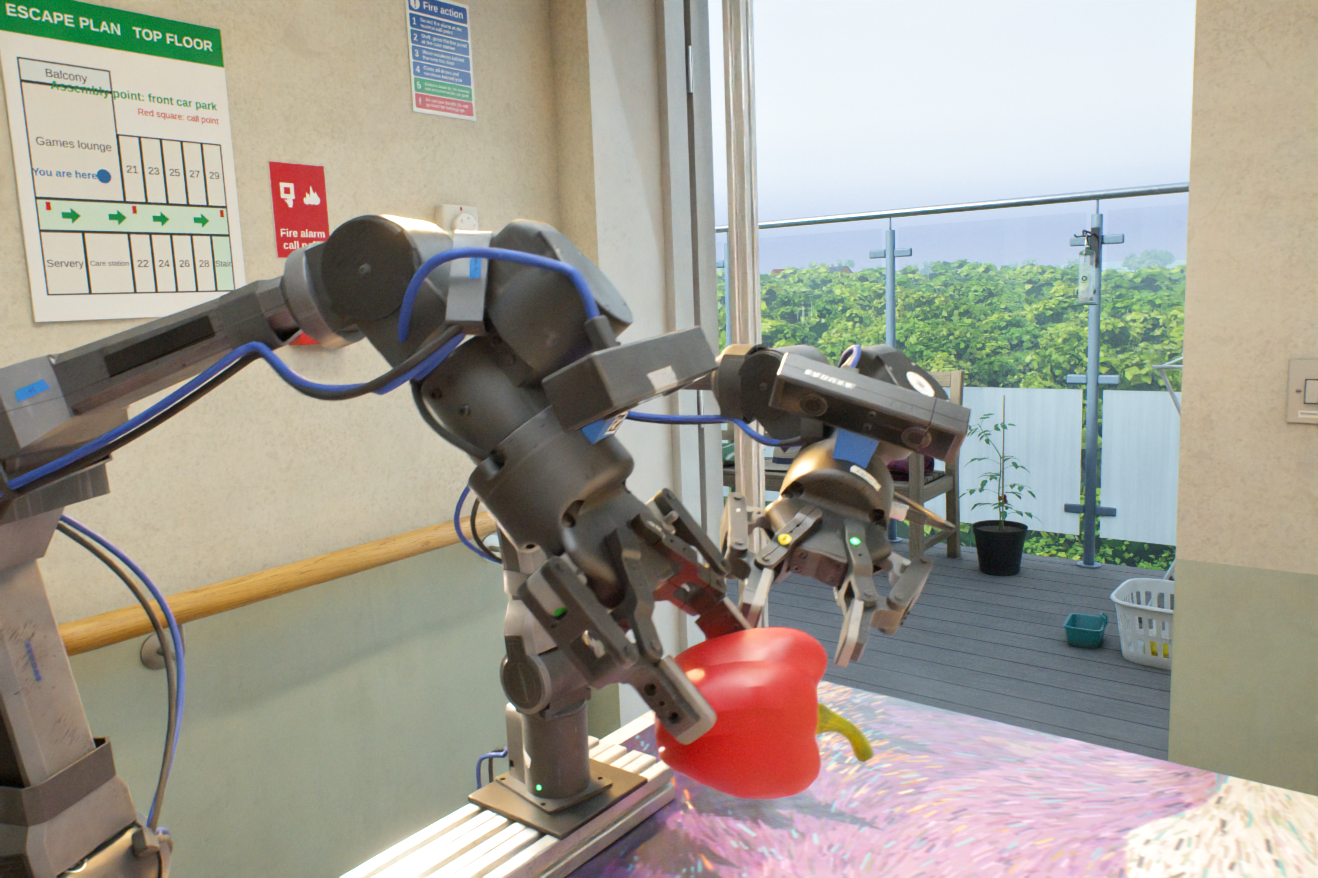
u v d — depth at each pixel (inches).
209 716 58.96
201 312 20.23
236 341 20.07
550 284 18.12
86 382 21.12
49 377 21.22
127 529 54.52
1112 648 136.63
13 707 22.85
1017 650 137.34
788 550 23.21
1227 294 52.64
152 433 55.33
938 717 47.01
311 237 62.57
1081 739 110.01
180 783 57.75
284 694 62.92
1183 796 38.99
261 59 59.30
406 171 68.30
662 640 89.01
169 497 56.30
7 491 21.03
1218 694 55.61
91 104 51.61
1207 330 53.45
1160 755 105.60
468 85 72.21
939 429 23.97
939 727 45.95
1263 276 51.52
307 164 62.16
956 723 46.29
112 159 52.59
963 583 169.06
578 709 36.99
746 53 48.72
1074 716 115.87
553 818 35.82
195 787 58.50
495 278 18.73
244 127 58.68
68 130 50.79
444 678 73.64
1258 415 52.53
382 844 69.85
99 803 24.30
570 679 36.66
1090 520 174.50
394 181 67.54
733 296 50.71
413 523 70.49
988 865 34.91
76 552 52.46
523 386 18.94
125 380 20.88
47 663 23.74
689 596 20.72
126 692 54.97
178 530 56.82
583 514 18.63
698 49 86.42
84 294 51.84
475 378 18.82
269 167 60.00
